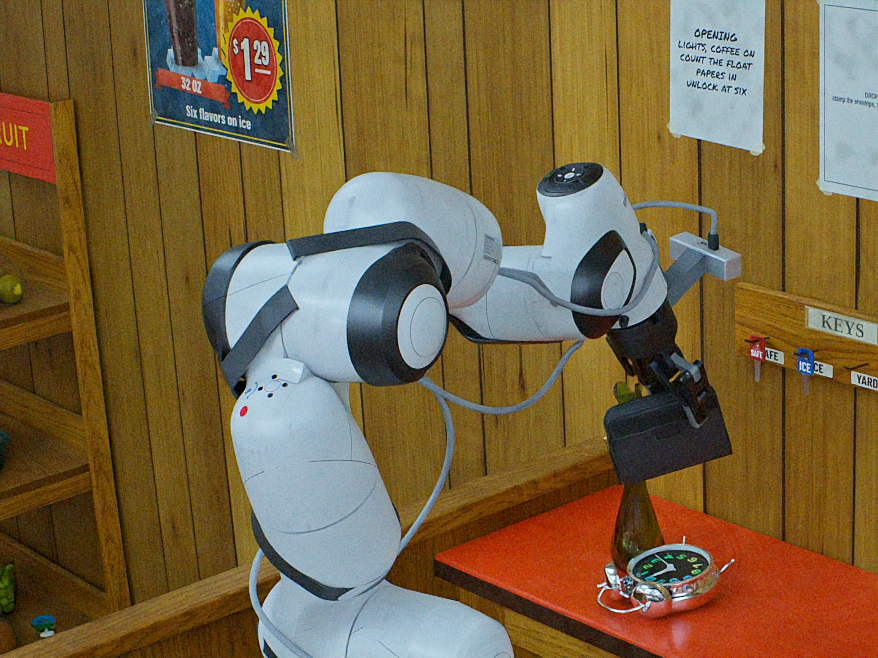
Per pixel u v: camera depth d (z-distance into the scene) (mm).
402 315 1524
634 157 2578
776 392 2516
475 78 2758
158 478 3753
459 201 1680
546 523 2642
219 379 3483
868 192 2314
